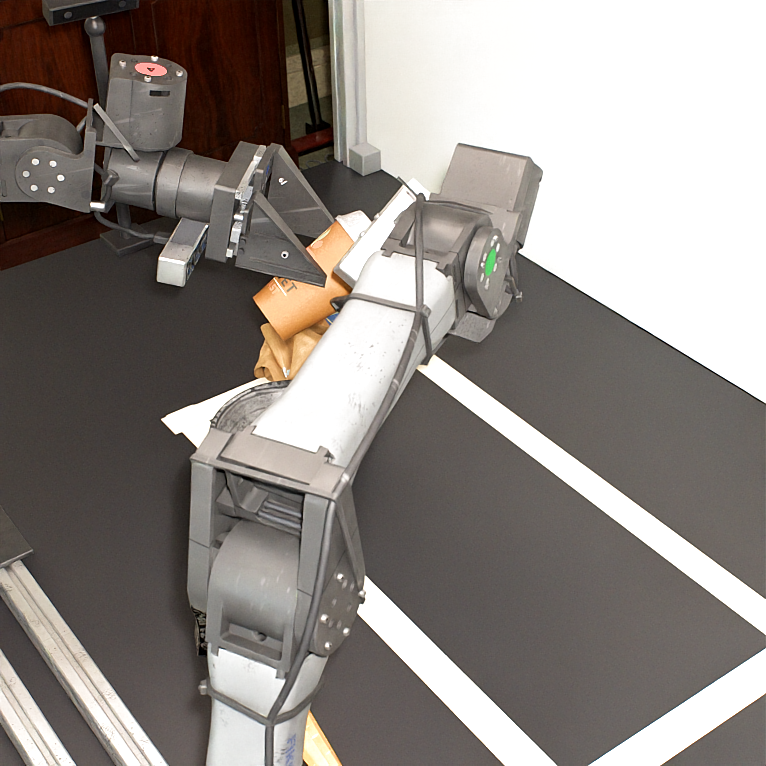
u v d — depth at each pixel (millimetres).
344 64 1955
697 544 1342
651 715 1162
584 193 1669
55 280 1789
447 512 1388
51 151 1049
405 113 1939
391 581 1304
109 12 1669
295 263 1091
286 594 712
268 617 718
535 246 1796
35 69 2937
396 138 1984
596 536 1354
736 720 1156
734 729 1148
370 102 2007
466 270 824
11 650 1235
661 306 1627
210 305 1731
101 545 1352
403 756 1129
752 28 1351
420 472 1442
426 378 1589
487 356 1625
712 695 1179
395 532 1363
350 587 745
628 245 1636
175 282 1115
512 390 1566
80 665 1181
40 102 2983
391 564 1324
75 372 1608
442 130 1877
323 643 722
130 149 1059
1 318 1711
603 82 1565
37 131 1060
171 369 1611
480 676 1201
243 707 741
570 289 1753
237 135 3380
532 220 1780
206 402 1553
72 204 1078
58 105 3016
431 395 1560
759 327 1501
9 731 1141
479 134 1807
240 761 762
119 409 1545
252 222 1075
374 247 943
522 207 909
